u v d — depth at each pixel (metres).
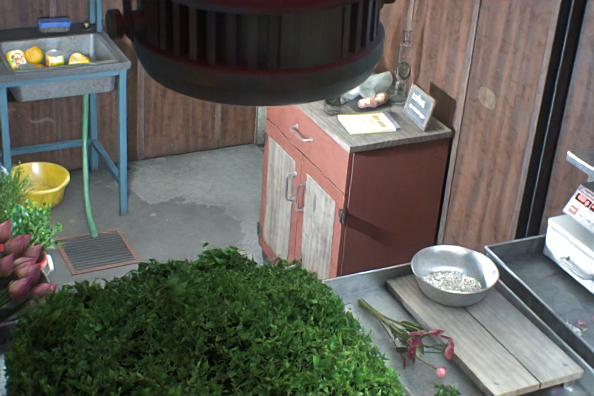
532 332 2.785
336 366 2.226
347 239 3.923
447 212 4.038
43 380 2.194
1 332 2.503
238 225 4.889
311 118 3.952
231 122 5.514
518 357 2.687
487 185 3.777
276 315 2.363
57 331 2.364
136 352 2.204
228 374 2.110
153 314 2.251
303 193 4.132
